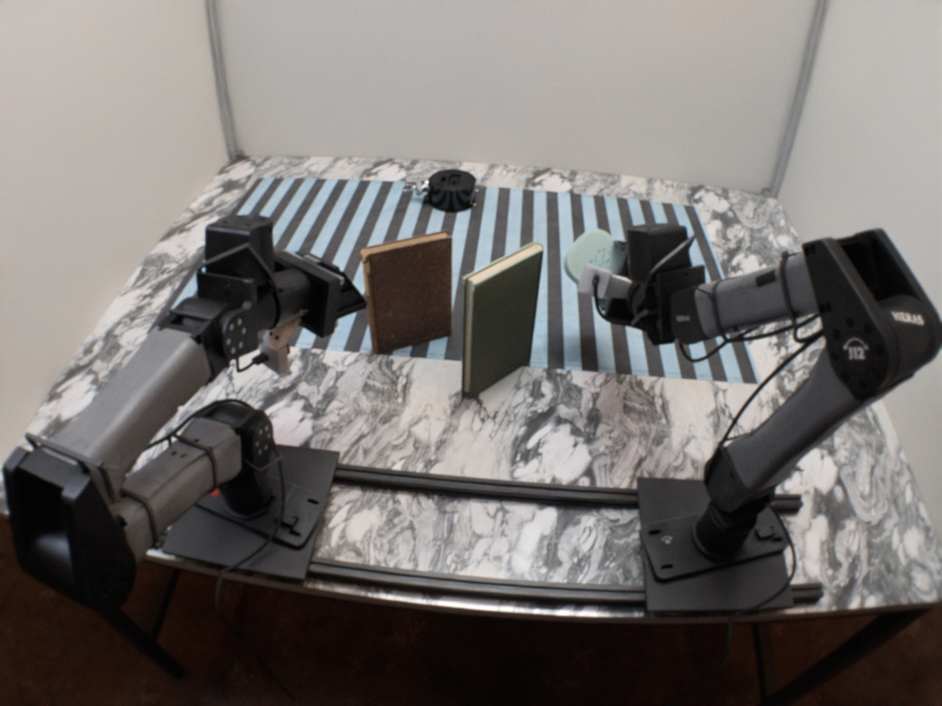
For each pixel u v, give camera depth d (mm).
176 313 530
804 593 629
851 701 1182
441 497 762
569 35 1214
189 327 528
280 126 1420
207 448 563
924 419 763
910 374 405
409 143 1430
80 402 851
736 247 1215
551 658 1334
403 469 793
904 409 821
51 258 843
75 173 874
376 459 803
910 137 809
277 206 1285
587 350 967
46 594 1341
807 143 1211
